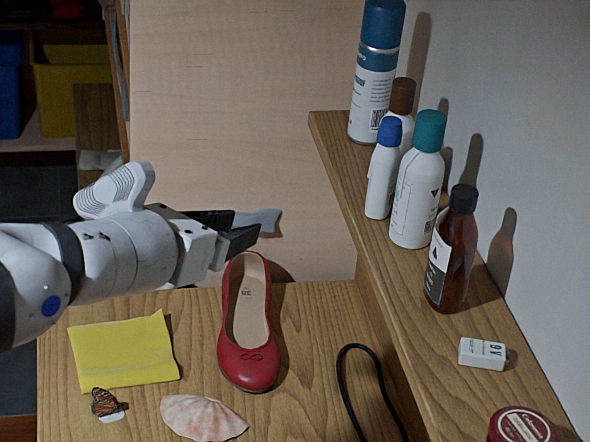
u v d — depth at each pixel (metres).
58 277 0.825
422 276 1.186
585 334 0.992
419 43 1.410
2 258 0.816
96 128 2.836
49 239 0.892
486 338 1.111
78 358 1.514
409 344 1.094
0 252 0.821
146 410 1.454
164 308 1.625
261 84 1.516
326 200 1.656
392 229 1.225
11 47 3.484
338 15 1.475
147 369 1.496
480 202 1.226
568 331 1.025
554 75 1.031
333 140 1.402
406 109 1.255
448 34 1.304
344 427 1.459
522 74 1.102
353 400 1.501
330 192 1.649
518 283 1.133
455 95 1.289
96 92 2.988
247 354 1.506
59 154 3.462
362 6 1.474
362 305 1.669
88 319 1.592
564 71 1.011
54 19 3.188
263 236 1.675
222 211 1.116
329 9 1.467
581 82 0.979
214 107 1.524
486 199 1.208
